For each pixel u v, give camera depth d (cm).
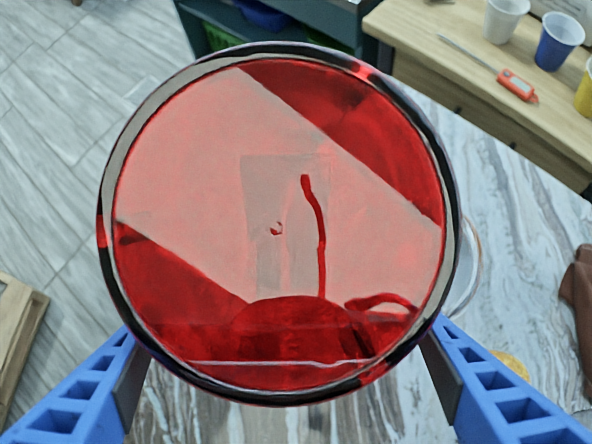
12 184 162.2
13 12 209.8
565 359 40.9
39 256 148.9
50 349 135.6
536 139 70.6
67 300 141.9
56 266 146.9
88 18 196.3
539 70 67.0
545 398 7.0
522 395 7.2
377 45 96.3
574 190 72.5
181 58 177.9
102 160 161.9
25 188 160.7
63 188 158.8
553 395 39.7
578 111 63.4
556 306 43.1
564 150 63.1
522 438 6.2
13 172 164.4
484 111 75.1
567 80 66.0
